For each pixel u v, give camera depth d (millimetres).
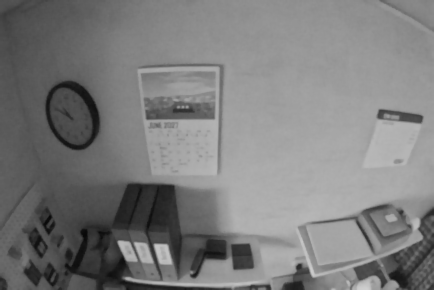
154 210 778
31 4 488
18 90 652
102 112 742
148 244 725
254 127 805
